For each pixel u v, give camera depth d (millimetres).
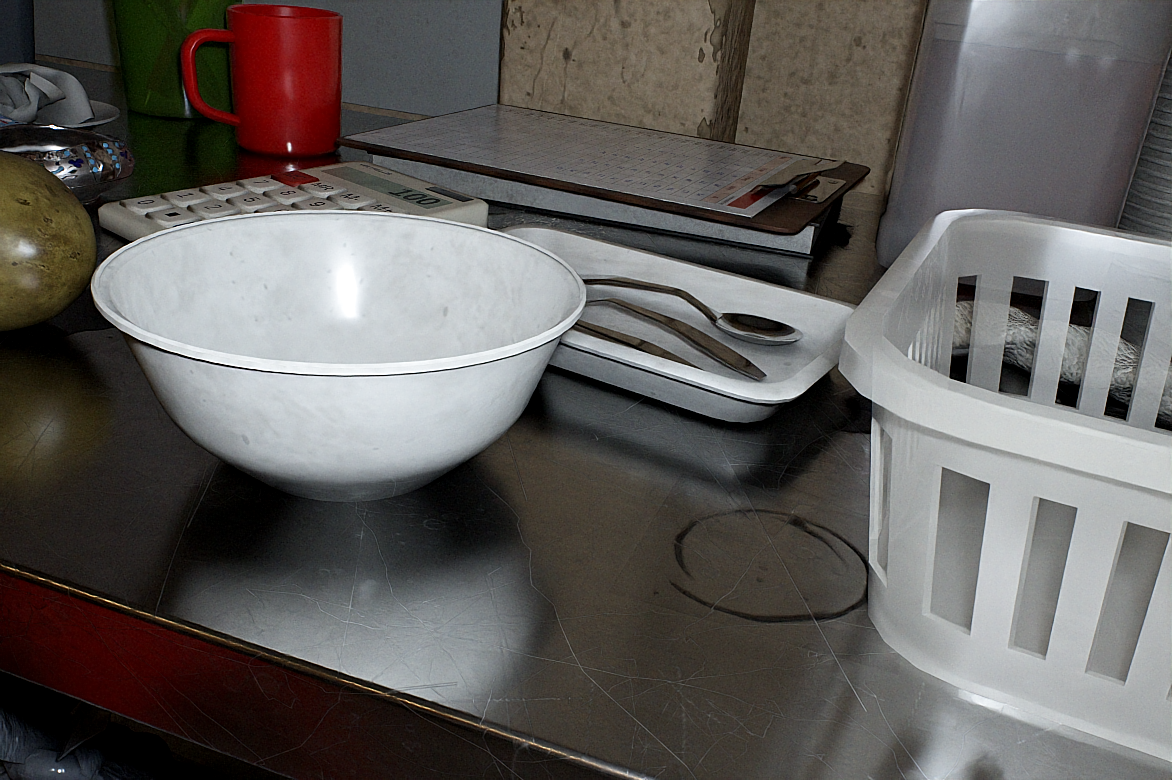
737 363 435
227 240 371
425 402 283
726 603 293
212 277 366
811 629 285
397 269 396
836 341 463
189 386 281
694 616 286
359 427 282
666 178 671
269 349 380
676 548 317
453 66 1022
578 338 405
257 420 281
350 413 278
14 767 491
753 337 461
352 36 1048
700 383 380
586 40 851
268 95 721
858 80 904
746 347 467
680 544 319
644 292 515
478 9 993
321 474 295
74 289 406
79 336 423
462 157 675
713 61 823
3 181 389
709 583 301
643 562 308
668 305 507
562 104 878
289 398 273
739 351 462
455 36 1010
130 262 330
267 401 274
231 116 735
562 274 355
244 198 570
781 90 929
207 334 362
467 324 389
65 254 395
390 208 569
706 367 442
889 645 282
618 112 864
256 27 703
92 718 481
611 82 856
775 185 681
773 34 914
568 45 858
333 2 1041
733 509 341
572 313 313
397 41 1033
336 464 291
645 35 833
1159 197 640
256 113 728
